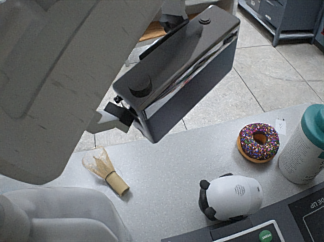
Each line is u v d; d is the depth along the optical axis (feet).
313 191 1.567
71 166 1.734
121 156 1.806
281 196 1.578
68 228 0.592
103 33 0.379
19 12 0.228
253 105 6.280
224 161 1.783
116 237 0.800
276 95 6.557
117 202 1.560
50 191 0.829
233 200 1.292
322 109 1.320
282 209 1.493
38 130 0.339
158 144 1.885
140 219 1.485
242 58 7.716
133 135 5.599
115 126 0.526
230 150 1.849
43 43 0.307
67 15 0.322
